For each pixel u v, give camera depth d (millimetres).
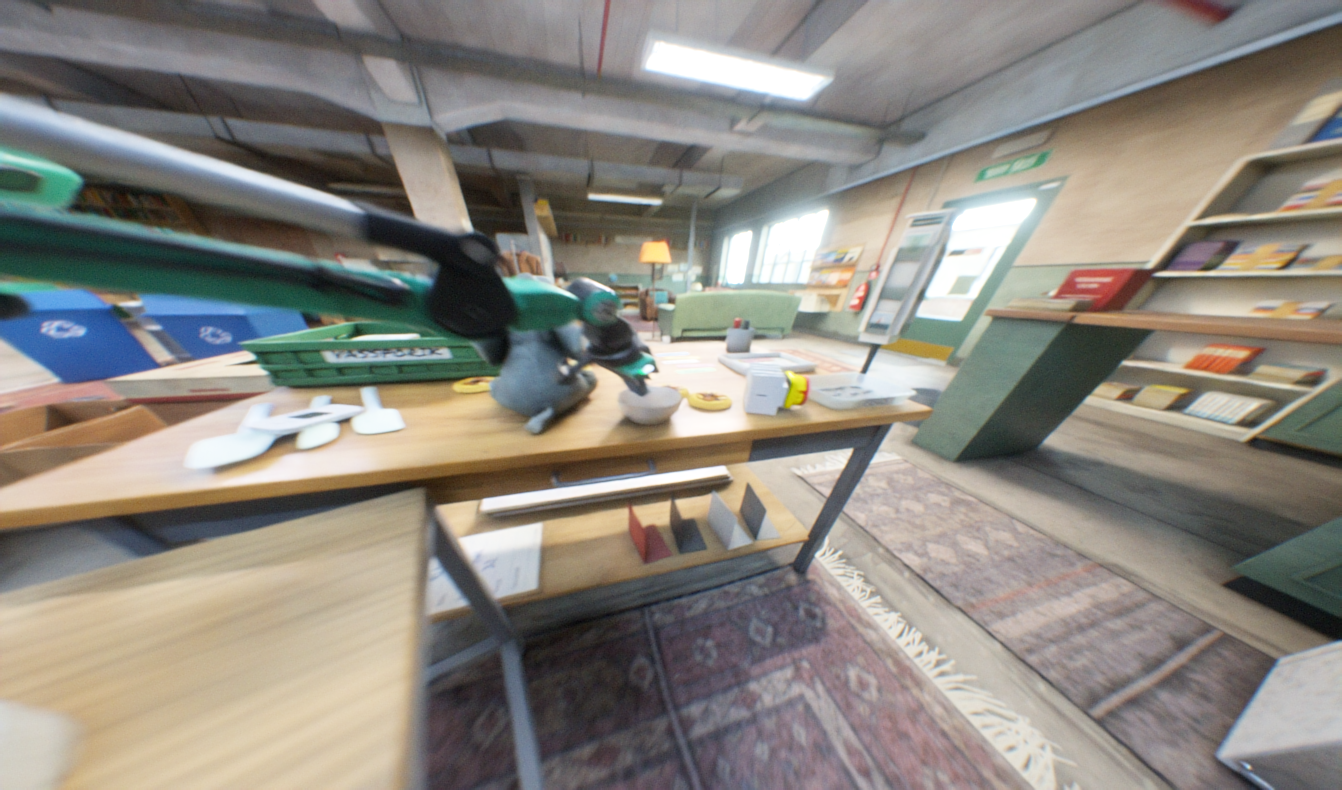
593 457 401
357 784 158
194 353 2087
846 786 512
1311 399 1491
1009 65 2606
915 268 1509
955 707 610
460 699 608
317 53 2368
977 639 732
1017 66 2563
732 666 669
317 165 5281
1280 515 1162
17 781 147
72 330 2202
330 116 3652
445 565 434
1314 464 1516
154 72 2911
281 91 3172
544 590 665
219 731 176
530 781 442
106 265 103
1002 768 534
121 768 162
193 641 219
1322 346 1632
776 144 3473
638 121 3048
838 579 872
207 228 5948
